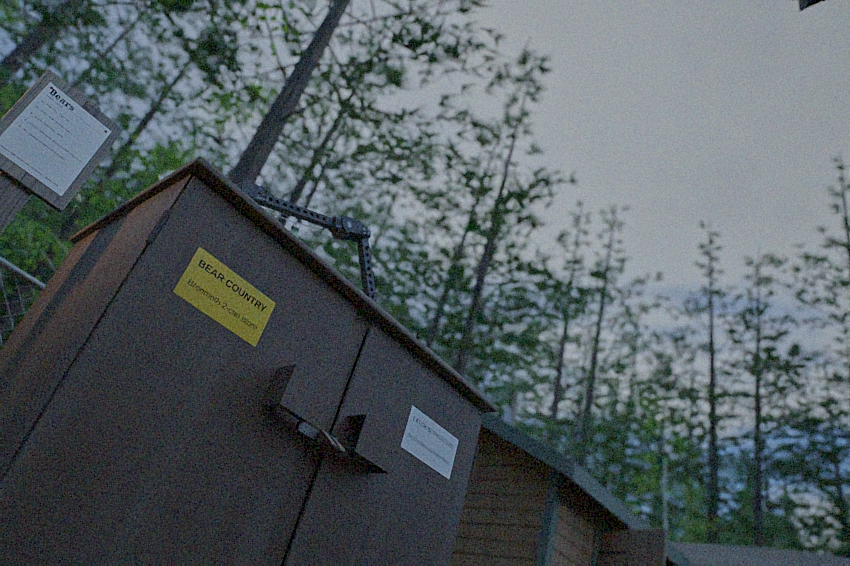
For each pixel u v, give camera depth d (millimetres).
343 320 1745
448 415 2001
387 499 1738
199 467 1353
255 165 9951
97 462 1201
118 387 1259
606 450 28401
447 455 1959
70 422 1179
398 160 14167
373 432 1646
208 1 8897
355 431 1700
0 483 1076
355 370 1745
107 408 1235
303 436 1570
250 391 1483
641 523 6023
